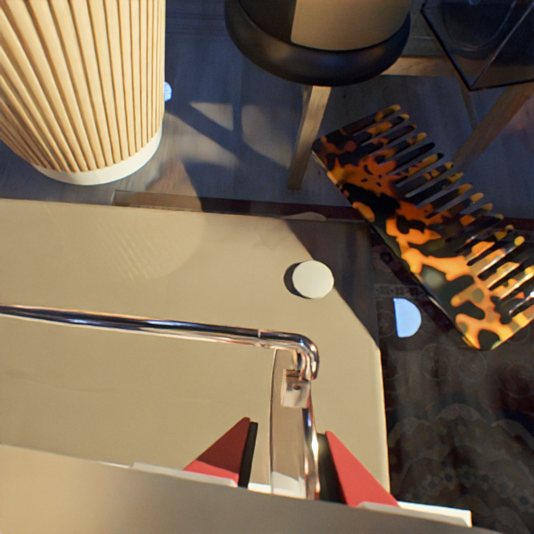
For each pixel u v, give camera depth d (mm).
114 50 138
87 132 169
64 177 203
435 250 208
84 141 172
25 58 124
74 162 185
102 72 142
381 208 215
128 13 132
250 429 90
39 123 155
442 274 204
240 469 72
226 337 65
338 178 220
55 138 167
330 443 87
